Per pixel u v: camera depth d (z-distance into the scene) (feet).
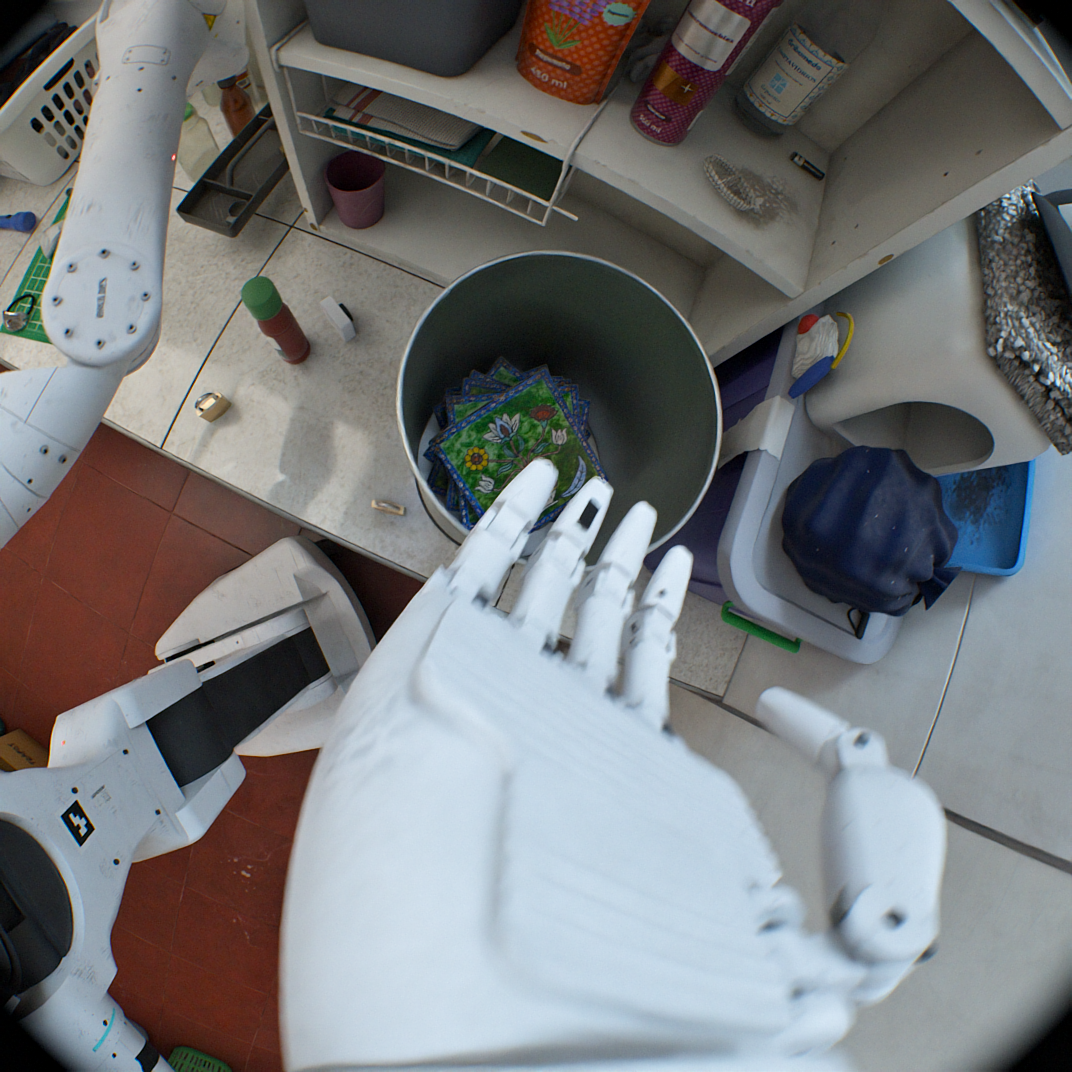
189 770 1.651
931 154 0.798
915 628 1.441
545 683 0.239
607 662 0.408
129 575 4.297
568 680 0.262
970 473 1.356
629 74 1.147
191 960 4.031
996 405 0.883
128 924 3.867
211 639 3.461
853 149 1.200
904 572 1.073
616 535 0.548
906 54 0.837
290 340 1.734
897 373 1.053
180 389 1.833
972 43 0.634
